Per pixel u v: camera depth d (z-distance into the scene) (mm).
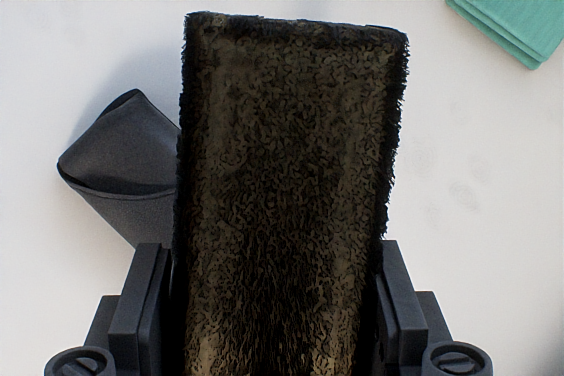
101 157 407
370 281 159
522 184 452
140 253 168
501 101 452
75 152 406
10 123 441
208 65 139
